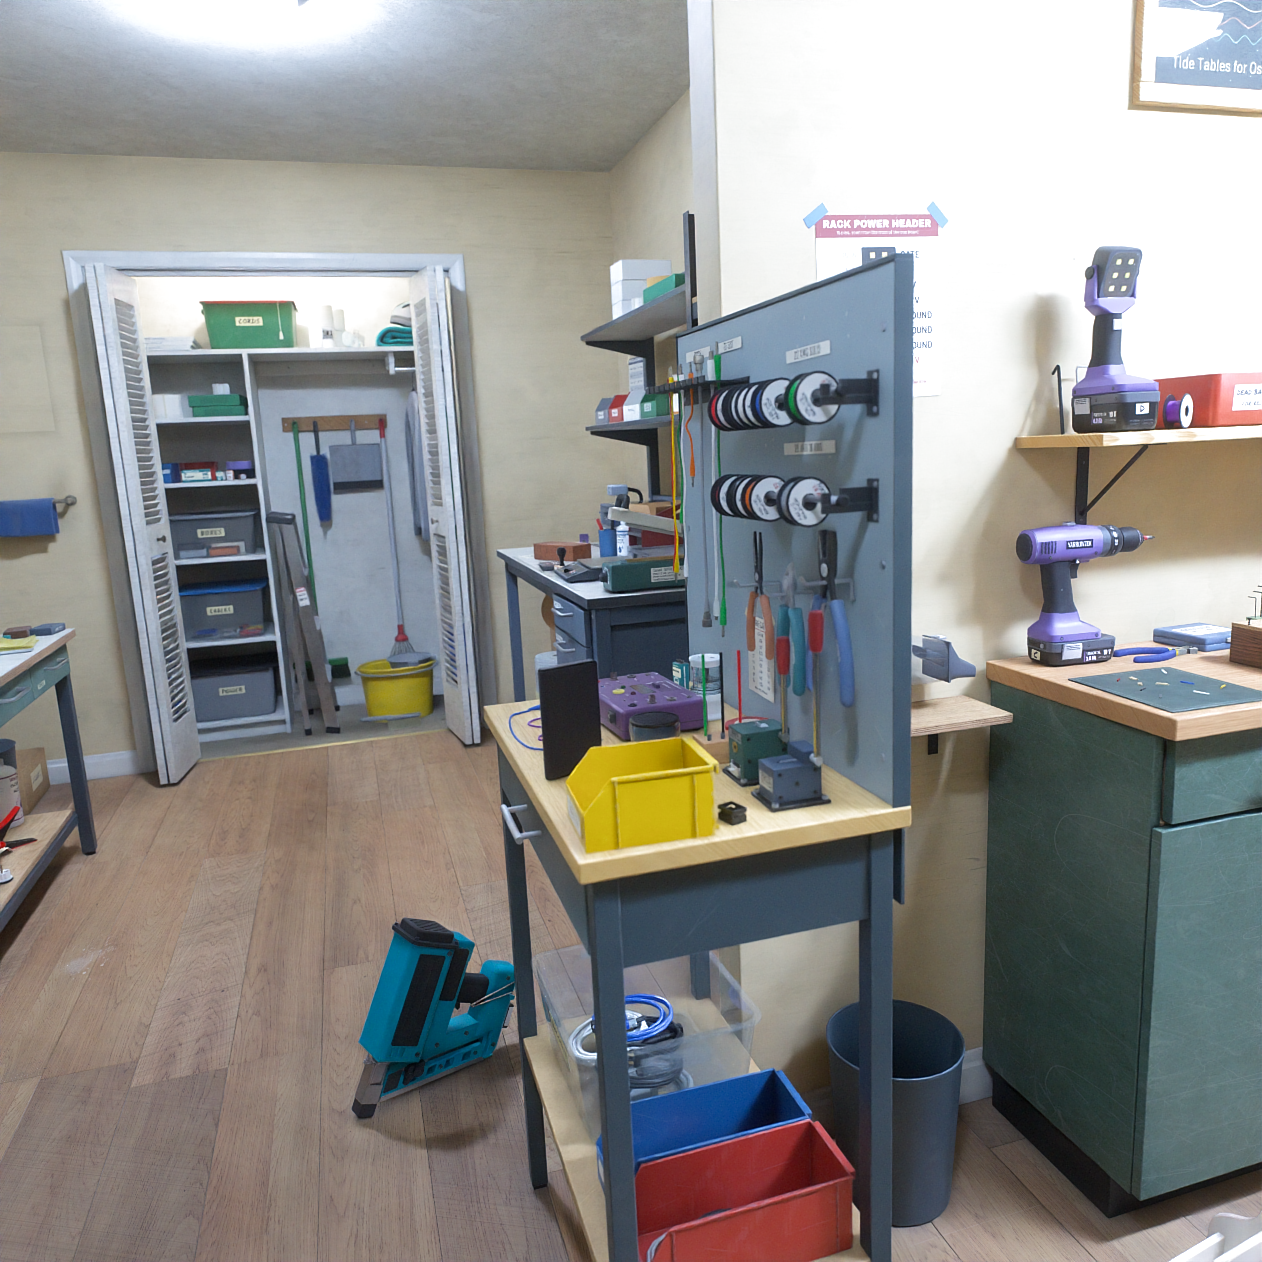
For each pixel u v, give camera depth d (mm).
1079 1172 1609
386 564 5003
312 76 3030
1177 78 1605
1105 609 1757
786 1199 1124
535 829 1253
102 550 3910
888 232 1511
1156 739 1350
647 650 2594
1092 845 1487
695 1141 1331
